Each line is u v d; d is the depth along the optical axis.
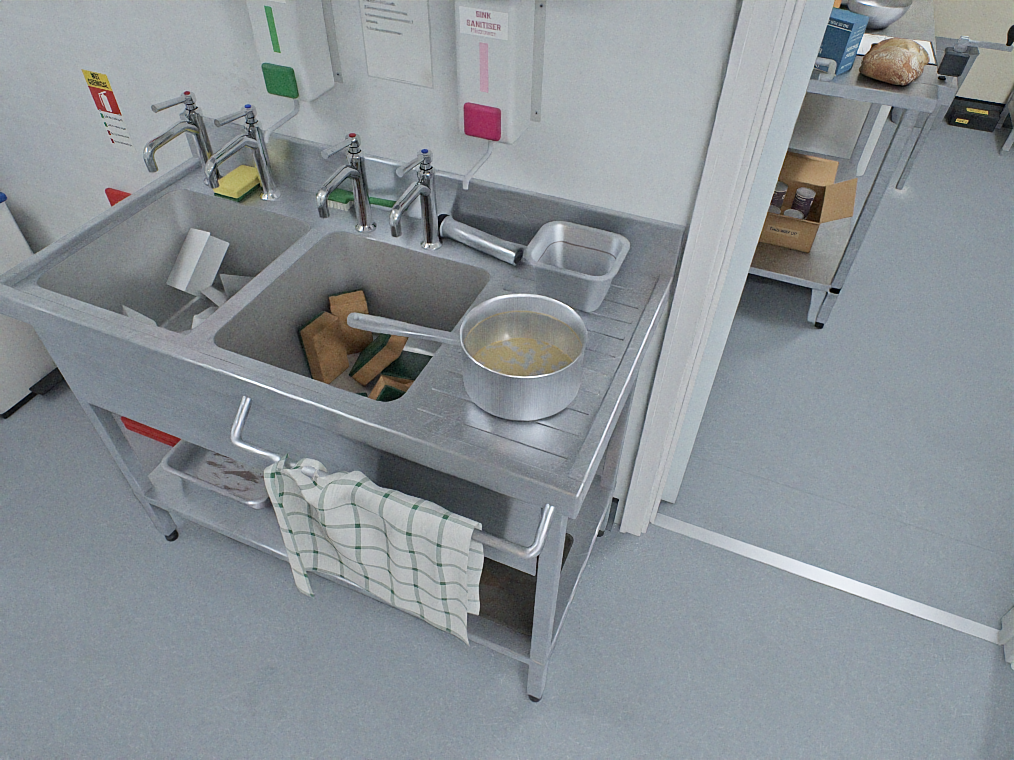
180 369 1.194
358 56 1.341
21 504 2.017
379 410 1.112
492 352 1.202
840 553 1.946
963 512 2.053
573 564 1.649
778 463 2.174
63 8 1.558
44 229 2.190
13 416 2.260
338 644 1.735
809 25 1.122
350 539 1.167
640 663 1.714
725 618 1.802
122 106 1.689
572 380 1.079
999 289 2.848
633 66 1.149
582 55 1.170
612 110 1.212
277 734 1.583
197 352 1.179
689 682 1.683
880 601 1.841
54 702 1.624
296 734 1.583
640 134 1.220
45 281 1.367
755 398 2.376
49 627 1.754
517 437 1.072
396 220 1.266
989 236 3.134
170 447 2.178
